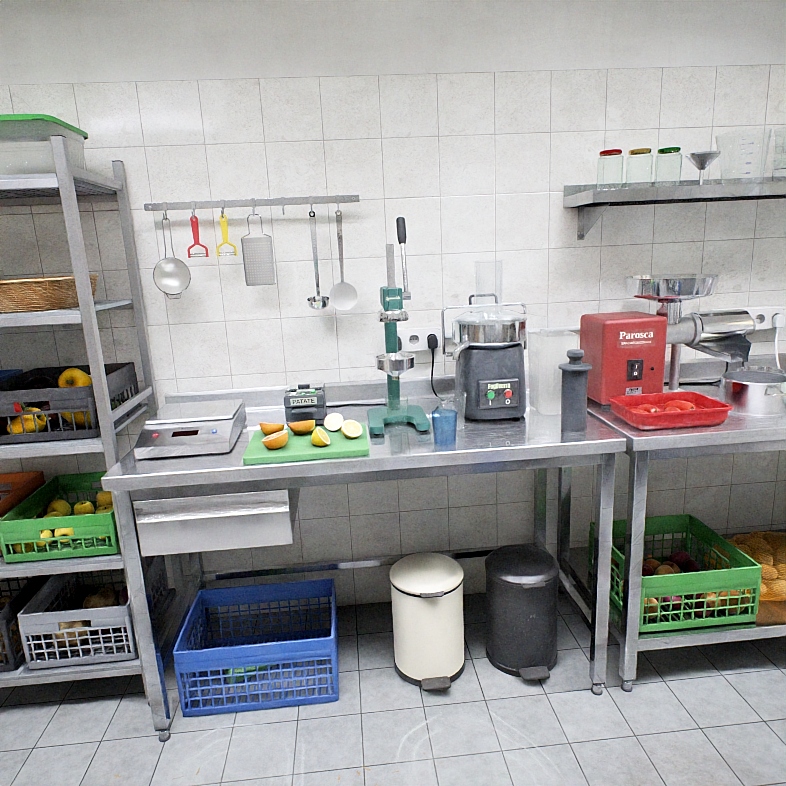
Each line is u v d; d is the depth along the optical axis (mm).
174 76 1947
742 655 2049
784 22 2074
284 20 1937
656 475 2438
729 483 2477
